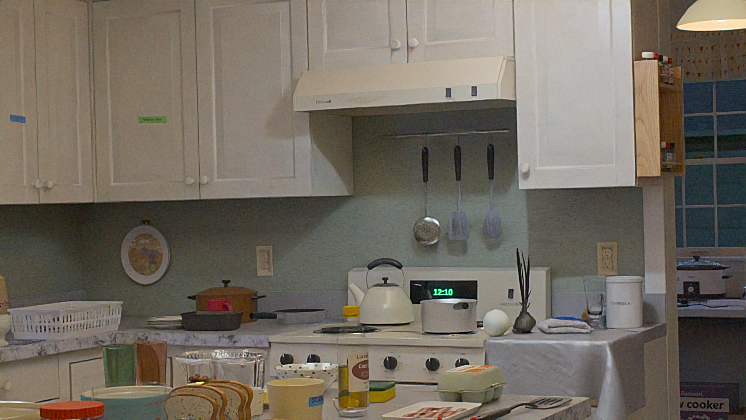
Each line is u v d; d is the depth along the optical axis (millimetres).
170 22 5203
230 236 5481
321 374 3127
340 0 4890
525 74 4586
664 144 4538
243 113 5069
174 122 5204
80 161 5302
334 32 4899
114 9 5314
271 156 5020
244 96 5066
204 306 5167
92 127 5358
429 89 4608
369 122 5202
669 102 4674
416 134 5072
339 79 4793
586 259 4839
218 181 5121
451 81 4583
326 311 5273
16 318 4791
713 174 8187
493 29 4641
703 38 7993
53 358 4705
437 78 4615
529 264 4476
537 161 4576
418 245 5122
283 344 4650
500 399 3027
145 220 5651
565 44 4524
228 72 5094
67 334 4751
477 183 5015
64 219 5708
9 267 5410
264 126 5031
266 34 5020
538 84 4575
